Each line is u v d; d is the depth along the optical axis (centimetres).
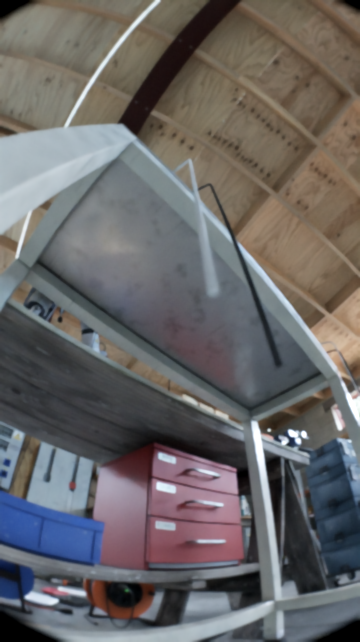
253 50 148.6
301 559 83.8
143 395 74.5
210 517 74.3
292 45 136.3
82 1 106.8
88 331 102.9
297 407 472.0
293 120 172.8
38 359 64.1
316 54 132.1
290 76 161.4
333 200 233.1
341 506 110.5
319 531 111.6
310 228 233.9
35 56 138.4
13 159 10.9
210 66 158.4
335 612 46.3
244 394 84.1
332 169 213.2
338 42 129.8
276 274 266.8
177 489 73.9
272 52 148.2
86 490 236.9
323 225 250.9
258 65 157.6
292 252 271.9
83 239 50.2
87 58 149.3
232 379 78.7
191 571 53.5
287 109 181.5
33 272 50.3
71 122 185.9
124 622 63.0
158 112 171.9
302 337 62.9
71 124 187.1
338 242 262.4
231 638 44.7
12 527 36.8
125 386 71.8
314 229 234.4
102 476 90.2
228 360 73.2
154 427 85.8
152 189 41.2
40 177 12.3
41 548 37.7
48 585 109.8
